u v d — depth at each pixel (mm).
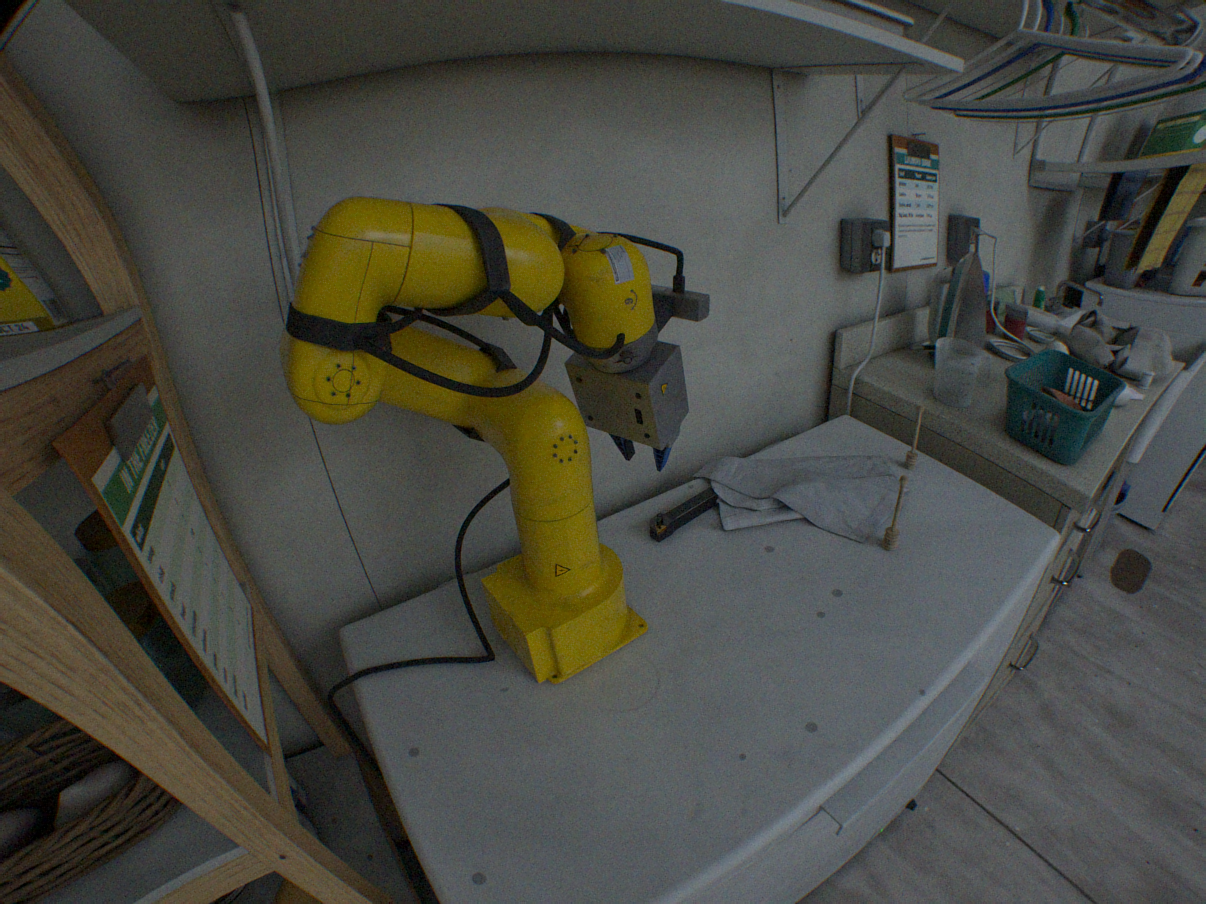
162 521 344
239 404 573
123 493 281
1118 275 1641
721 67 701
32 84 352
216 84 369
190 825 327
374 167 545
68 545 490
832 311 1059
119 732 234
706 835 424
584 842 426
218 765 291
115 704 227
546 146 643
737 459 903
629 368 535
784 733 506
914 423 973
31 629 193
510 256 394
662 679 578
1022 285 1581
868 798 442
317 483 674
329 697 579
